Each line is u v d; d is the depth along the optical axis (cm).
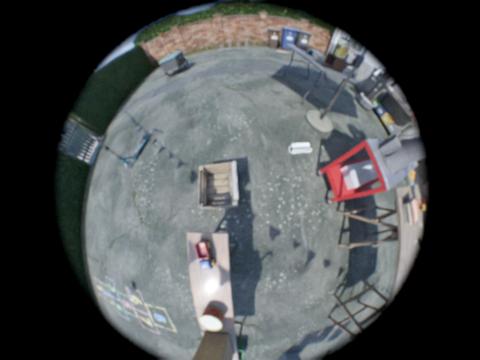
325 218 100.1
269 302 82.0
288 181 112.1
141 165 129.8
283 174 114.2
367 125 131.1
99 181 134.0
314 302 76.0
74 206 100.2
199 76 185.2
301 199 106.8
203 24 154.4
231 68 187.0
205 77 180.4
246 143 125.6
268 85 157.6
